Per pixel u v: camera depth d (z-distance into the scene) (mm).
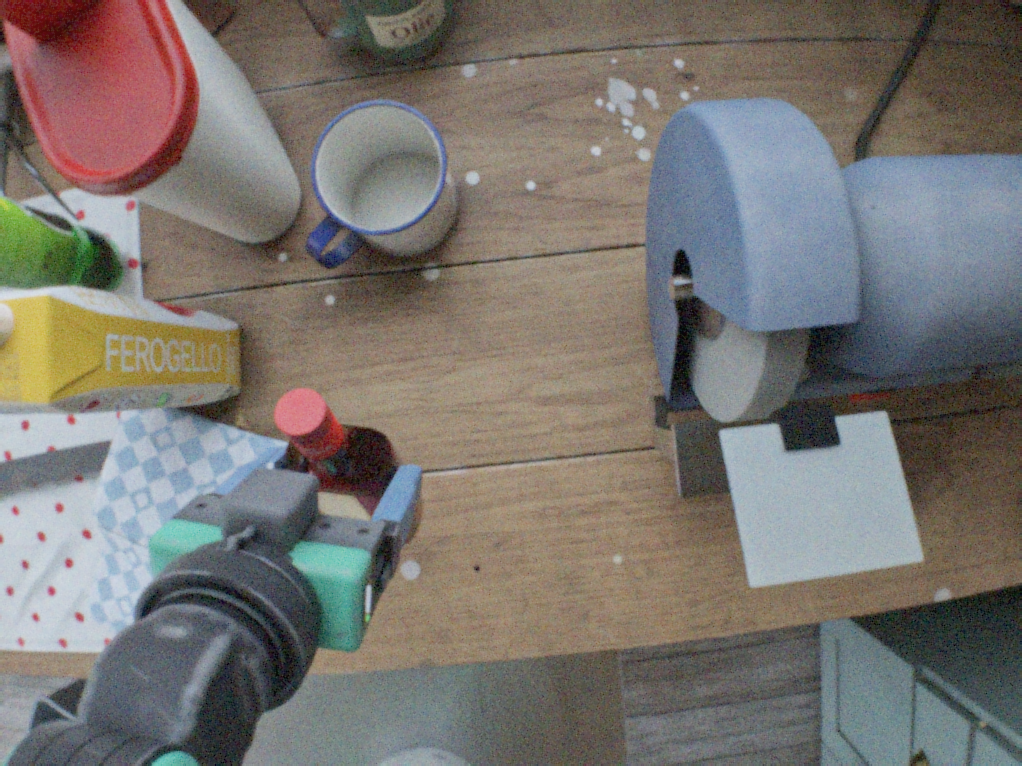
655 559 433
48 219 339
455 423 432
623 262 428
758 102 248
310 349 430
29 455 421
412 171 422
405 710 589
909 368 282
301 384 431
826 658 1226
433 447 432
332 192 377
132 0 253
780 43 422
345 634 193
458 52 423
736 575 434
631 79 423
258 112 392
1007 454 430
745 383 265
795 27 422
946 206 246
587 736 589
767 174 216
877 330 266
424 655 436
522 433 432
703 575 434
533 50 423
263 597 161
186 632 146
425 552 434
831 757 1209
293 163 426
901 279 251
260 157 348
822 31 422
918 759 860
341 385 431
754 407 268
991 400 429
